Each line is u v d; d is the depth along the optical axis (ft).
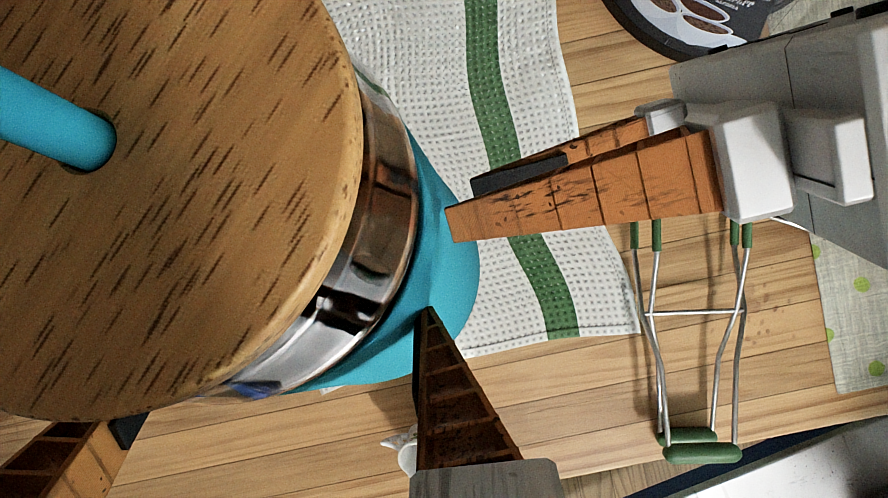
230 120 0.268
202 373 0.254
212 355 0.255
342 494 1.780
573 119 1.706
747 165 0.353
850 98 0.300
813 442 2.076
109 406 0.257
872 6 0.322
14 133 0.229
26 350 0.265
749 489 2.070
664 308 1.728
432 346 0.490
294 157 0.262
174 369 0.256
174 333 0.258
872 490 2.056
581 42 1.707
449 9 1.709
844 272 1.702
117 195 0.270
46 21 0.286
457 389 0.440
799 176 0.345
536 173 0.612
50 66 0.282
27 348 0.265
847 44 0.290
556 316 1.730
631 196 0.399
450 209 0.462
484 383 1.753
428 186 0.450
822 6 1.678
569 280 1.727
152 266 0.263
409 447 1.688
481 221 0.453
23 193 0.275
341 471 1.778
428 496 0.320
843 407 1.722
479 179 0.624
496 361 1.750
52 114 0.239
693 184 0.380
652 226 1.548
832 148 0.298
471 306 0.783
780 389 1.726
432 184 0.477
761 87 0.416
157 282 0.262
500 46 1.708
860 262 1.700
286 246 0.257
